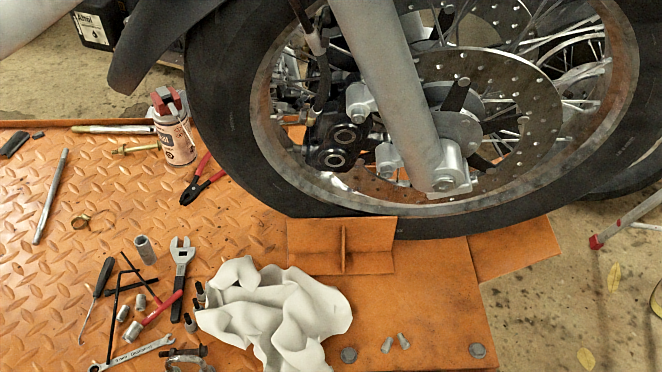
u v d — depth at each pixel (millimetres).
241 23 525
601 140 706
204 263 915
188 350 796
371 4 420
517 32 676
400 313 854
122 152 1067
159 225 967
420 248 939
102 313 850
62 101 2015
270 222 979
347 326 814
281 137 756
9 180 1032
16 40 450
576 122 740
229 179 1046
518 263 874
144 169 1058
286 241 951
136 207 995
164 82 2104
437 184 620
